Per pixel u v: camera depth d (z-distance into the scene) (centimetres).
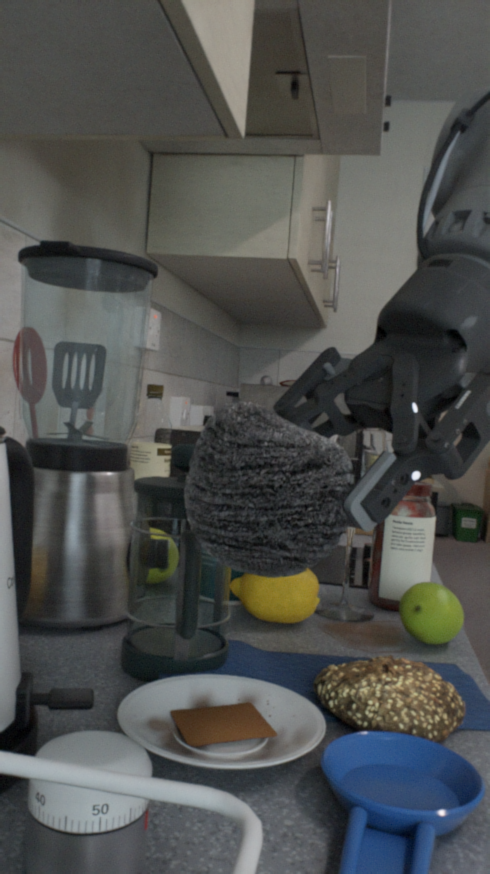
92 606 72.0
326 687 56.9
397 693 53.8
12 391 99.6
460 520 683.0
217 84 68.6
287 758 45.5
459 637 80.6
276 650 71.8
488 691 64.9
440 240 42.4
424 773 47.8
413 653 73.9
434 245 43.0
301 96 116.5
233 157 147.2
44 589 70.9
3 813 40.7
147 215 152.3
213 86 69.1
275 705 55.2
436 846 40.6
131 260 72.5
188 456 63.0
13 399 100.1
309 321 246.9
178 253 149.9
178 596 60.3
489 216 40.3
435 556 601.5
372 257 261.0
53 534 71.1
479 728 56.5
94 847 33.9
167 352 174.4
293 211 145.6
